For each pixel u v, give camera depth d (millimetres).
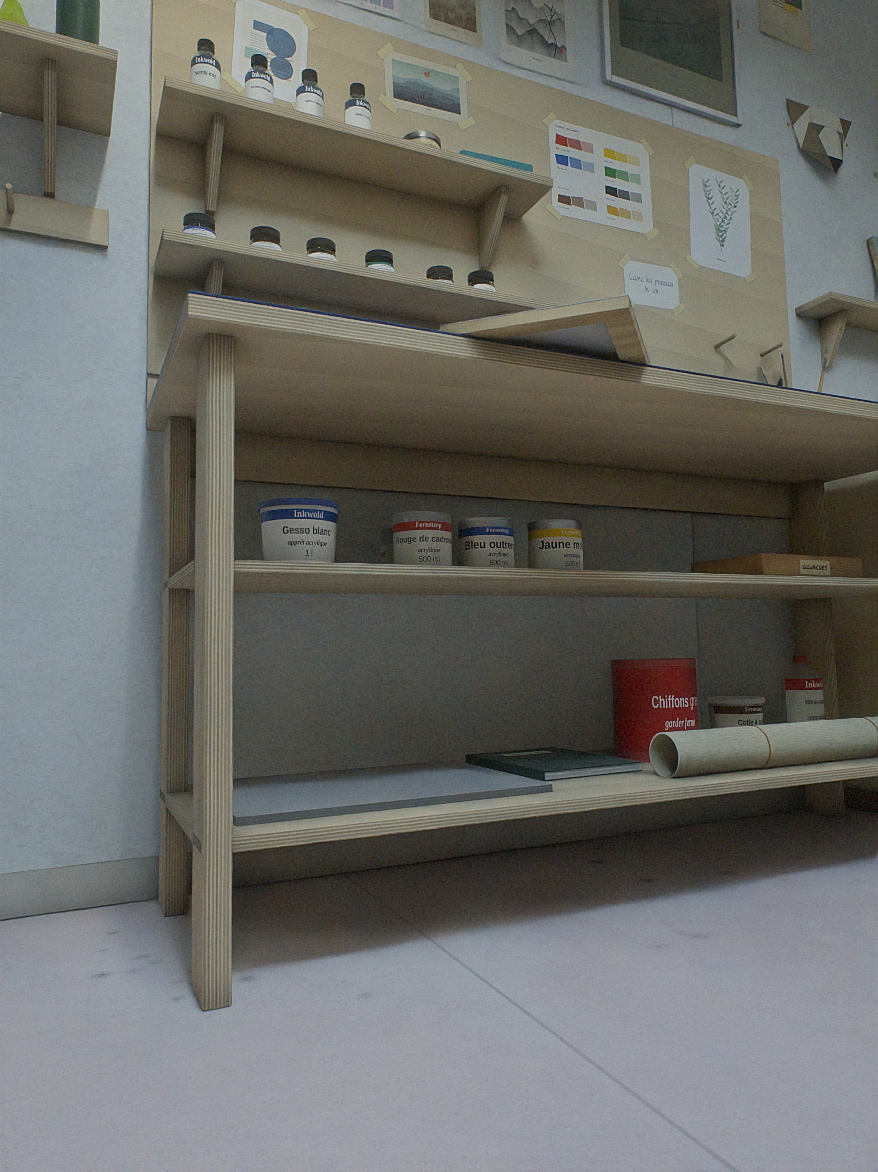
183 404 1362
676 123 2158
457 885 1495
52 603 1424
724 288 2156
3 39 1289
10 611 1395
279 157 1642
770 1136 712
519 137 1922
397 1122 744
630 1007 973
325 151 1626
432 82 1834
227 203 1609
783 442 1697
